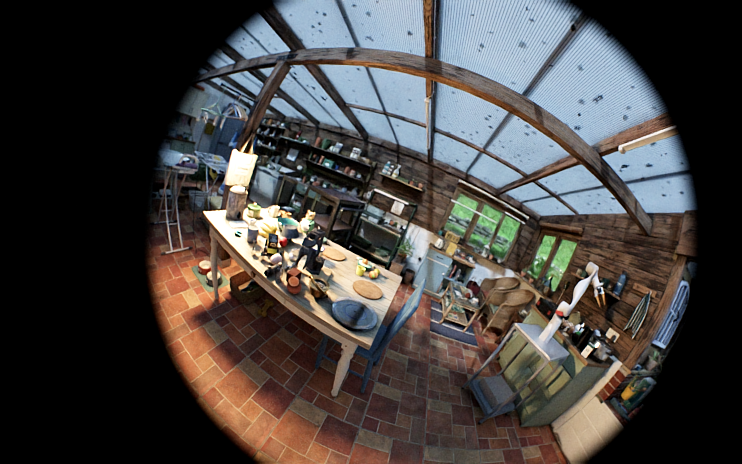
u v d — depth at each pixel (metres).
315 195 2.896
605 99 0.494
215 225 0.672
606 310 1.128
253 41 0.656
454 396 1.227
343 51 0.824
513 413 1.087
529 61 0.610
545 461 0.514
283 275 0.760
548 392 0.940
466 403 1.166
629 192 0.814
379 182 3.406
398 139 3.009
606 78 0.380
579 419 0.697
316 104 2.314
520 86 0.848
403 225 3.489
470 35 0.608
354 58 0.834
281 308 1.317
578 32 0.272
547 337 1.032
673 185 0.454
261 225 0.940
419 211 3.435
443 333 2.215
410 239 3.218
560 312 1.021
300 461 0.322
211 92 1.547
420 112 1.830
